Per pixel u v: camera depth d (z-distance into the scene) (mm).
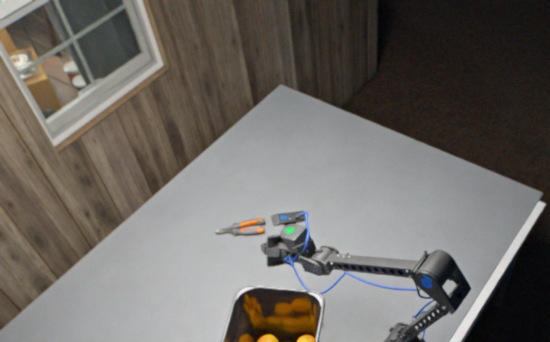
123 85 2223
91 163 2221
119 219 2471
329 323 1910
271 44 2830
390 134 2413
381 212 2178
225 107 2751
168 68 2340
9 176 1947
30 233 2120
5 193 1963
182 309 1931
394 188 2246
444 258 1317
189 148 2653
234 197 2208
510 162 3506
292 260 1620
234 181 2253
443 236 2119
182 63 2386
